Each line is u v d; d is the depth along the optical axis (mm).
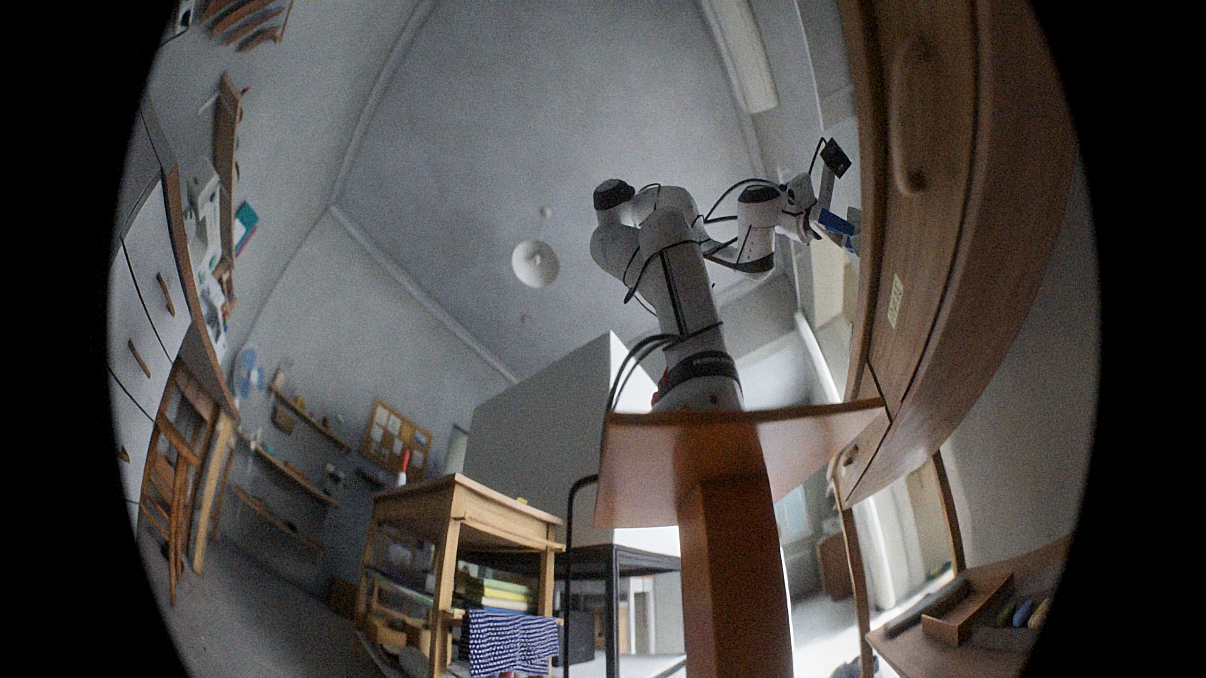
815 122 1105
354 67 1282
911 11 71
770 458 293
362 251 2850
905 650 257
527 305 3726
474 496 963
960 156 83
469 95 2126
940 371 205
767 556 270
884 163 186
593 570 1870
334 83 1160
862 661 458
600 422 1481
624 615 2415
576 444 1508
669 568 1496
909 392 245
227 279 811
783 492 408
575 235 3097
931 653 168
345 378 2344
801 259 2321
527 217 2943
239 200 701
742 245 651
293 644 487
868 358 373
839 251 1981
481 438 2075
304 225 1984
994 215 77
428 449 2994
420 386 3173
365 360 2612
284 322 1813
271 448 1361
